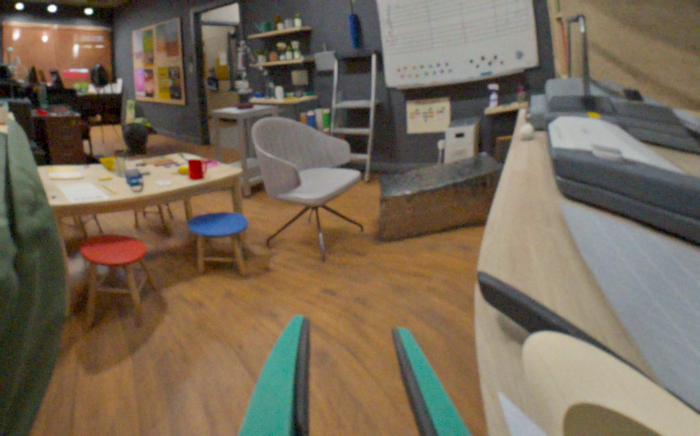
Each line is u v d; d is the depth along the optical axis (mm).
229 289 1219
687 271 347
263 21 4248
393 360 807
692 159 619
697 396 248
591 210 448
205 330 938
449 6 2603
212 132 6136
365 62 3190
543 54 1910
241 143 2796
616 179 436
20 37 6278
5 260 238
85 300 1079
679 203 408
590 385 189
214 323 970
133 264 1408
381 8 3093
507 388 253
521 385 255
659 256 358
